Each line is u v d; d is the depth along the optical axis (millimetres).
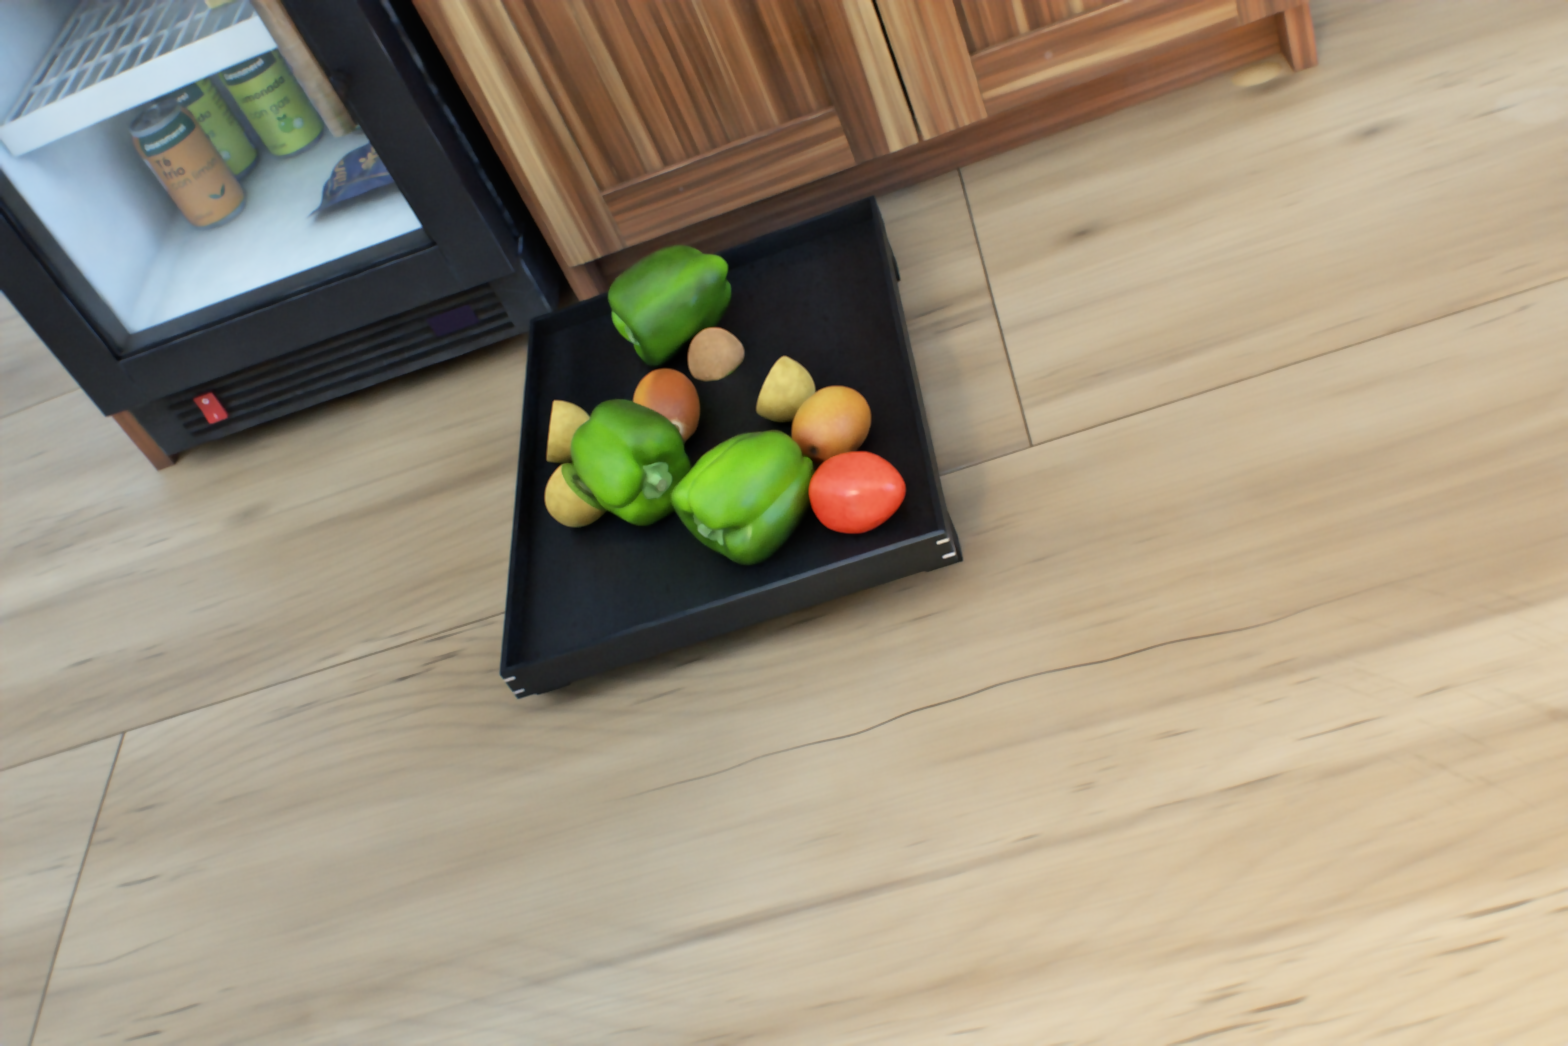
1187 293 1260
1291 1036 819
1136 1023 854
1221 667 996
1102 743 988
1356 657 966
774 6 1336
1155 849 923
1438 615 966
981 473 1199
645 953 1000
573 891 1056
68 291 1425
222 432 1578
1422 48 1377
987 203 1449
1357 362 1140
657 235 1467
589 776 1124
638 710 1153
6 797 1349
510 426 1473
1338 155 1314
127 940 1175
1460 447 1052
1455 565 987
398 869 1128
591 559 1230
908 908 954
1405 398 1100
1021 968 900
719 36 1350
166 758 1309
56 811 1312
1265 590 1026
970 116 1405
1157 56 1444
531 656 1175
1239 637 1008
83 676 1434
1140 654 1026
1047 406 1226
